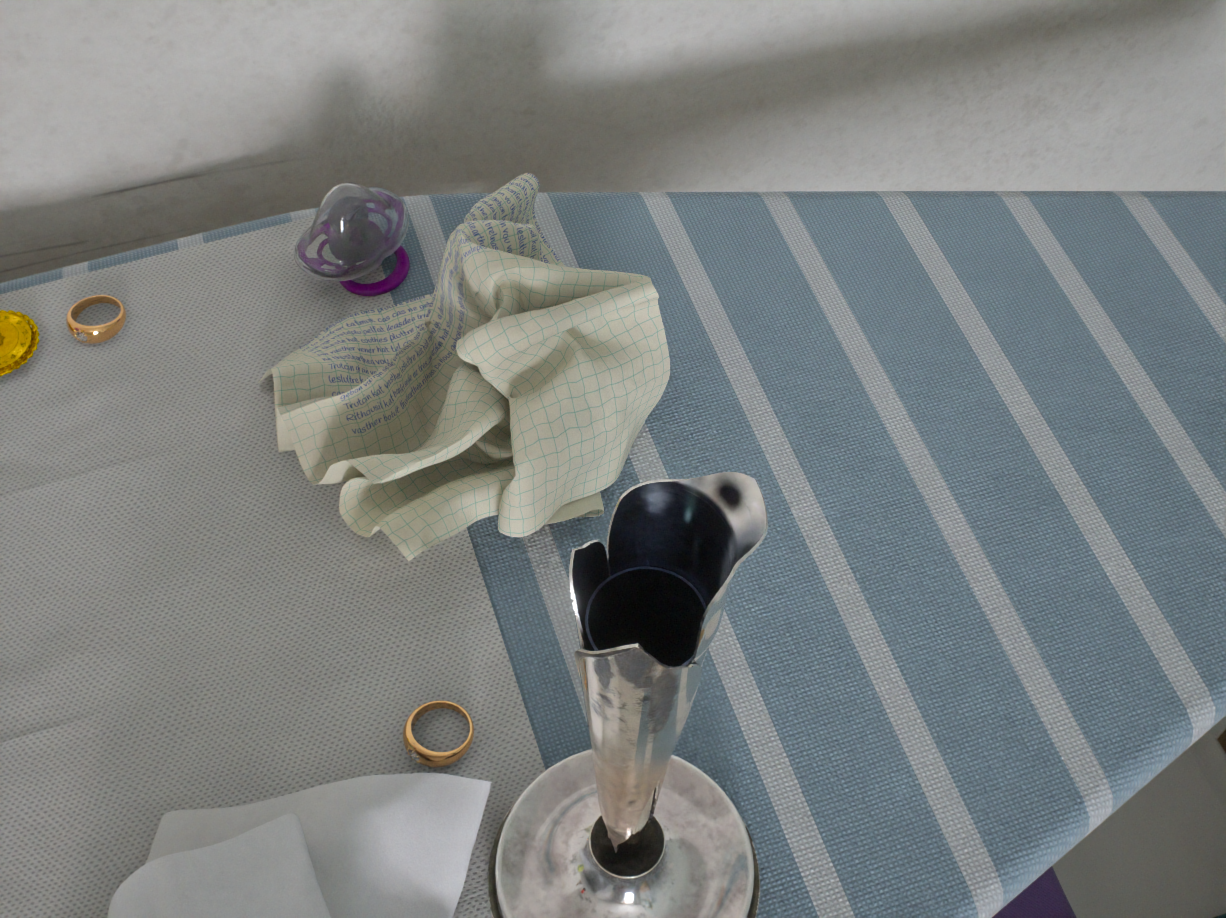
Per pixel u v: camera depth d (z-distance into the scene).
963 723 0.453
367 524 0.491
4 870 0.429
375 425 0.491
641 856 0.399
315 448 0.487
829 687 0.461
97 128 0.575
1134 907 1.289
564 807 0.429
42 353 0.536
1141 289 0.550
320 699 0.459
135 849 0.432
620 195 0.581
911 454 0.509
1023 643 0.469
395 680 0.462
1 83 0.545
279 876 0.385
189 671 0.464
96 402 0.524
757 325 0.542
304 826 0.415
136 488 0.503
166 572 0.485
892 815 0.437
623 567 0.299
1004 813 0.437
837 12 0.654
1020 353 0.534
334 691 0.460
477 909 0.421
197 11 0.547
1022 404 0.521
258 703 0.458
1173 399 0.521
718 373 0.530
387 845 0.416
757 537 0.267
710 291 0.551
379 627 0.472
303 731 0.453
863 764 0.446
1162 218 0.570
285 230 0.569
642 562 0.300
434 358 0.524
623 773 0.334
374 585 0.481
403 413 0.498
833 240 0.565
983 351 0.534
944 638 0.470
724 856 0.421
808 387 0.526
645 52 0.637
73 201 0.601
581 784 0.433
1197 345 0.535
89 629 0.473
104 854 0.431
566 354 0.474
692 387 0.527
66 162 0.584
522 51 0.614
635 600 0.309
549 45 0.616
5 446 0.513
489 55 0.610
